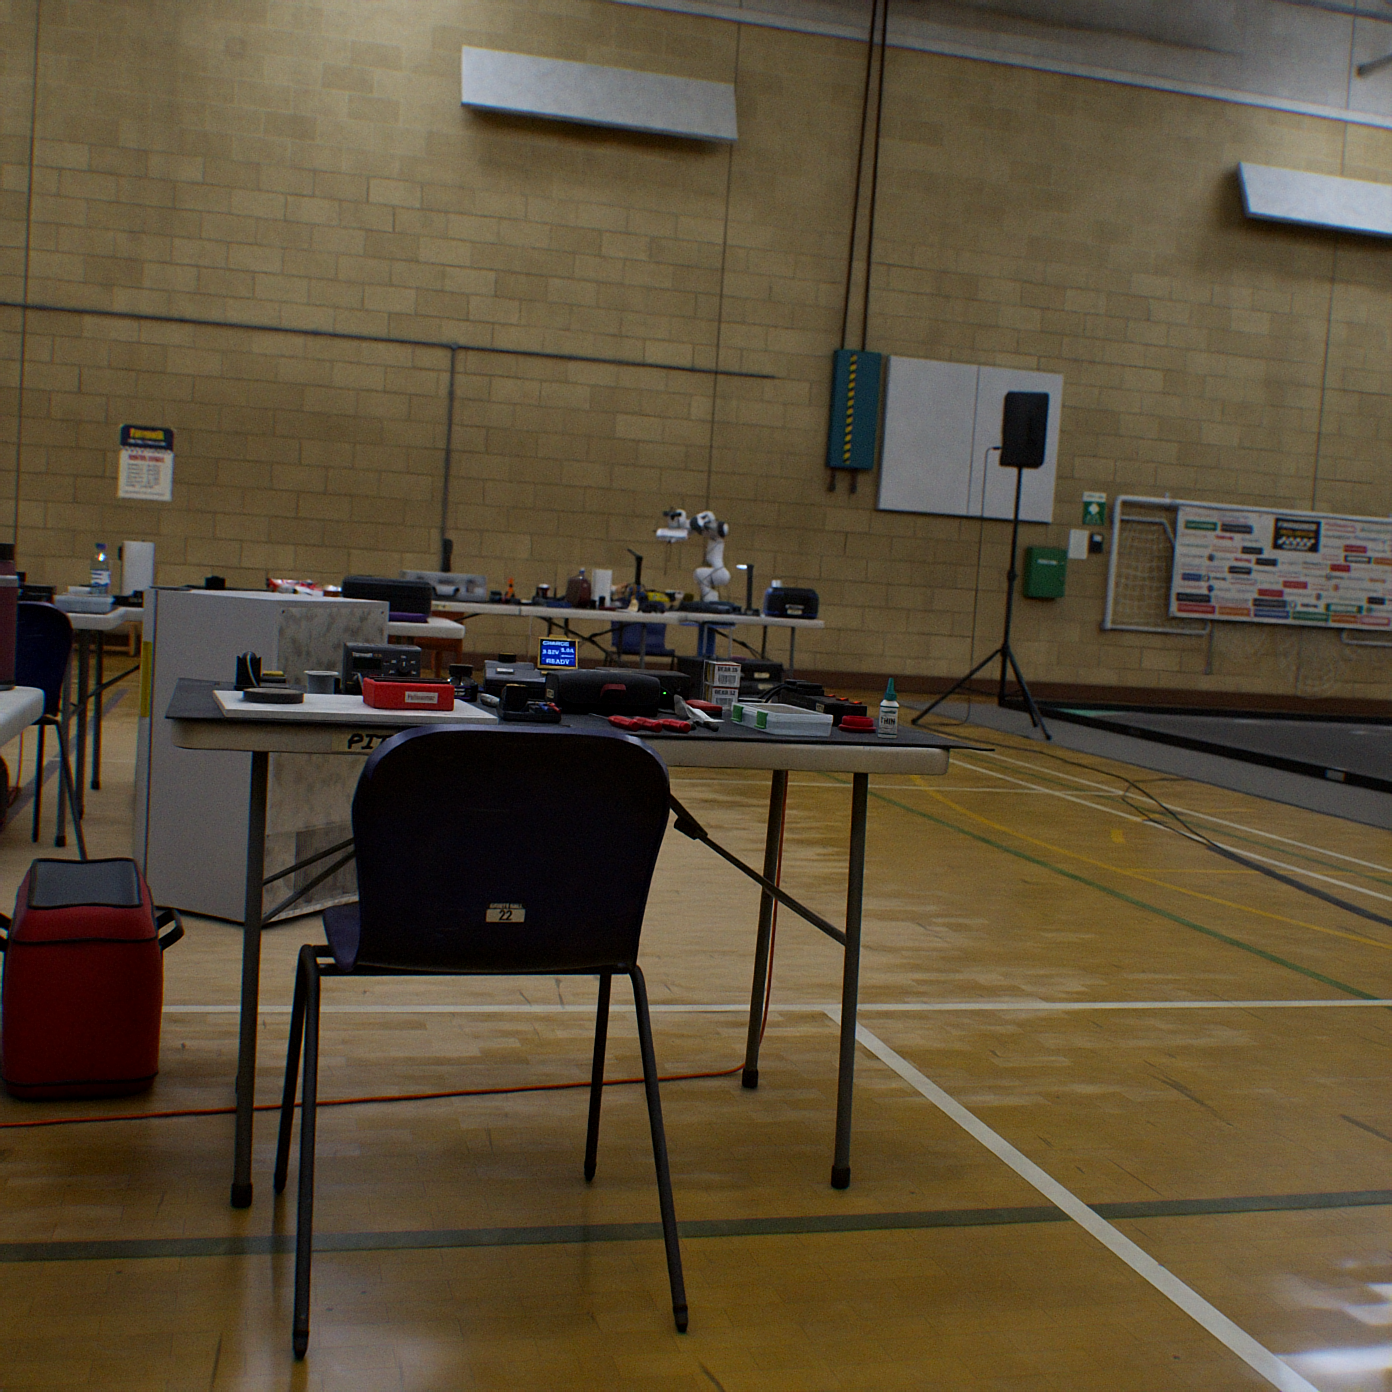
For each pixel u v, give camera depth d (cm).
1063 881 572.3
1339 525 1629.4
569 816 211.3
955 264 1514.6
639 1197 258.8
